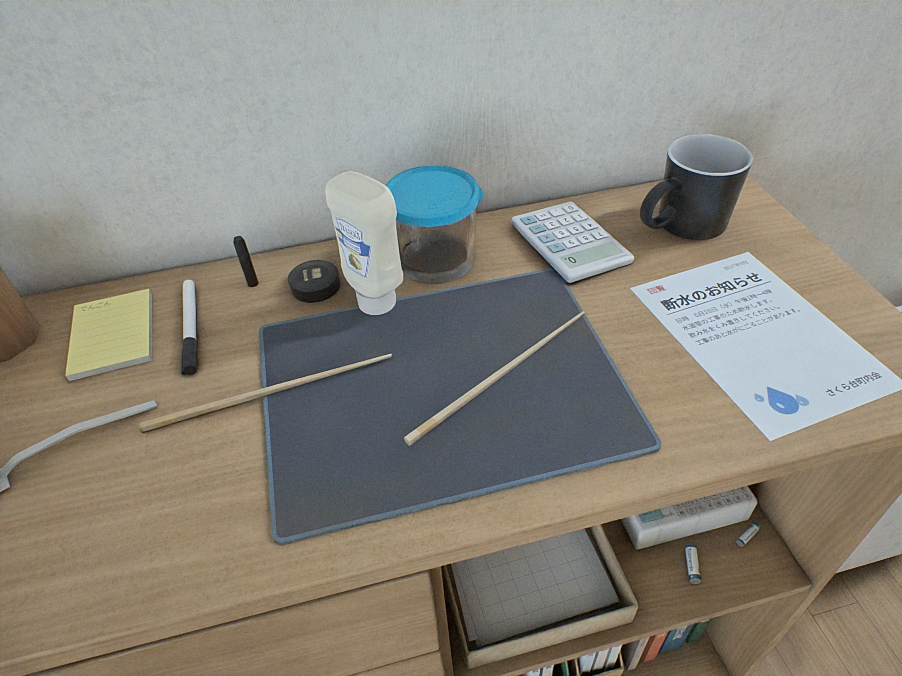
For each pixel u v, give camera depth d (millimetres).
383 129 729
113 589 496
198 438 595
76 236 725
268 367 649
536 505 532
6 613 486
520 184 826
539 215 794
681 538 944
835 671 1271
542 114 766
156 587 496
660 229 792
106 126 654
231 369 655
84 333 689
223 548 516
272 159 721
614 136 812
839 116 880
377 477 553
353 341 671
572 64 733
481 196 705
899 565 1416
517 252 771
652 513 912
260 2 612
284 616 515
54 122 639
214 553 514
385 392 620
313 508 534
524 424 586
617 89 768
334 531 523
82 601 490
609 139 813
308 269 735
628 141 822
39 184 676
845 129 898
